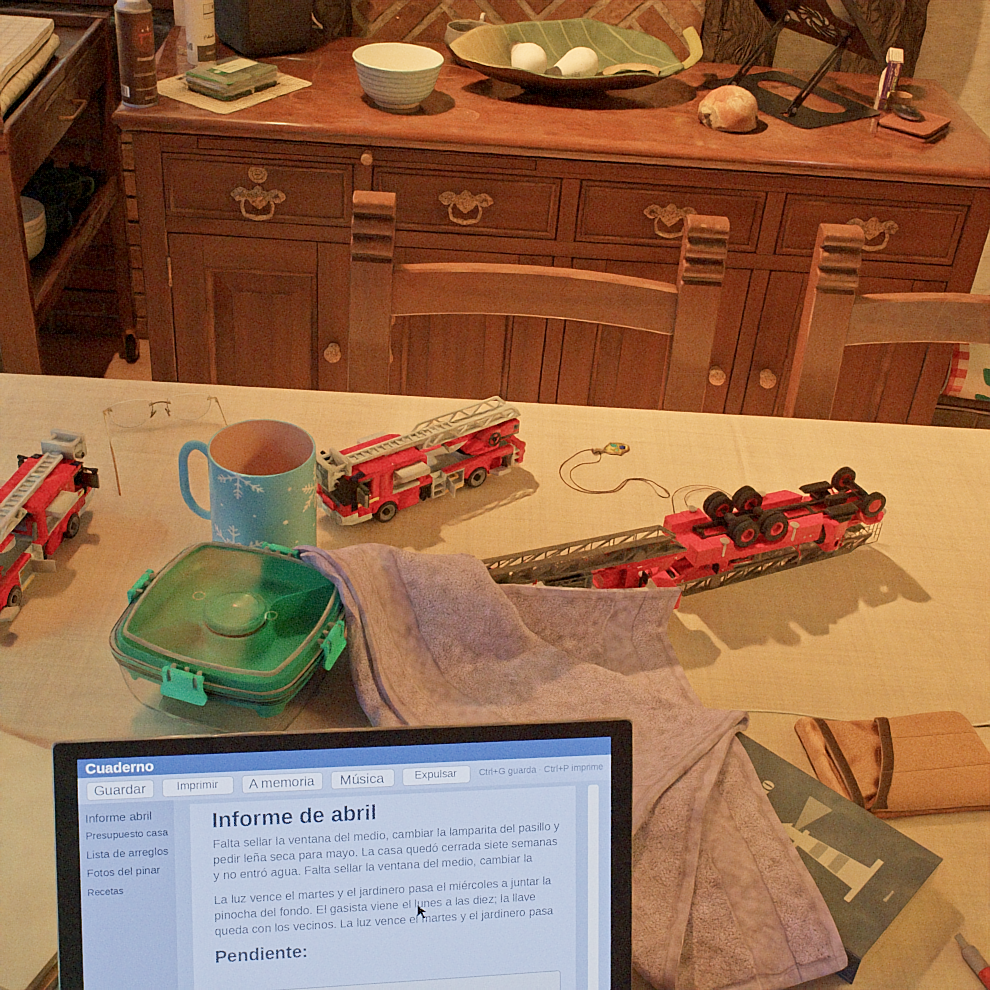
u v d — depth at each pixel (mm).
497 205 2192
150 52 2063
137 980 757
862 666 1166
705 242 1501
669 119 2237
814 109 2341
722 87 2210
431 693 1076
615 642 1160
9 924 862
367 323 1536
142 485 1313
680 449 1441
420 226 2210
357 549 1086
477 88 2300
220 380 2388
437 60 2195
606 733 789
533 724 782
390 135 2097
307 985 772
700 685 1130
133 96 2088
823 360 1560
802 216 2207
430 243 2229
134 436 1385
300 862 766
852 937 890
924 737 1075
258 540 1166
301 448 1207
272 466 1232
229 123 2085
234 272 2267
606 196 2185
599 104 2276
